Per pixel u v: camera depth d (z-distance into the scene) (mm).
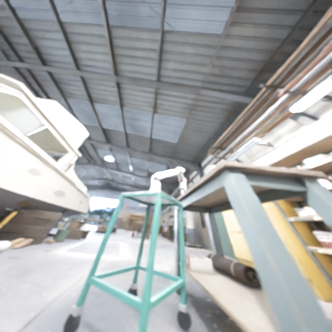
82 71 3627
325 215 466
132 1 2315
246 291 574
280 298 270
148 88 3653
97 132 6354
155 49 2830
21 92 1523
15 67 4181
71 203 2865
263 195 777
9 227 1881
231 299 482
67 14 2724
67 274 964
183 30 2456
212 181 691
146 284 450
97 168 11363
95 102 4668
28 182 1710
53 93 4884
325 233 1223
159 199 722
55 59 3662
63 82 4283
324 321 236
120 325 532
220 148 3561
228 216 2301
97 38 2947
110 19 2606
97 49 3144
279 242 339
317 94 1384
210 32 2383
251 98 2605
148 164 7871
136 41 2798
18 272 904
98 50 3157
